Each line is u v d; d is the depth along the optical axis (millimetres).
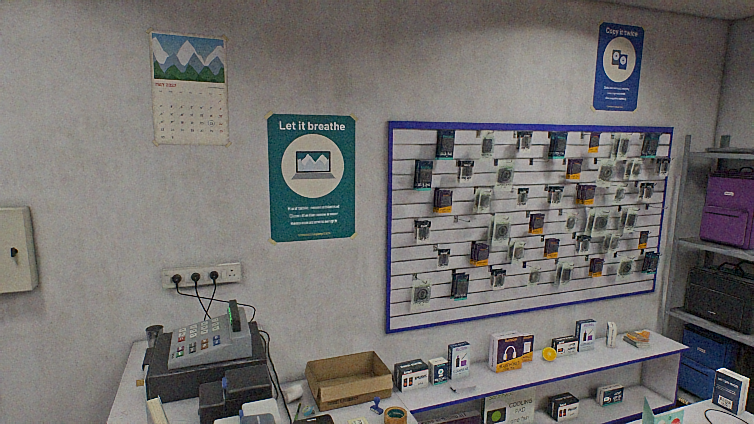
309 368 2159
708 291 2882
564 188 2675
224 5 1896
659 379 3076
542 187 2616
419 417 2582
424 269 2422
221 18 1900
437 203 2314
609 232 2789
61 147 1772
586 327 2796
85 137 1795
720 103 3057
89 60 1759
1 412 1844
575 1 2517
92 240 1861
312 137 2115
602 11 2593
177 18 1843
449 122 2333
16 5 1653
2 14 1643
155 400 1128
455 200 2422
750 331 2698
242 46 1946
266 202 2089
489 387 2404
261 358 1624
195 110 1920
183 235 1983
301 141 2100
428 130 2300
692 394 3067
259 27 1958
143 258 1941
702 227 2910
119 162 1851
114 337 1950
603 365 2647
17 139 1718
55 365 1886
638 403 2978
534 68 2491
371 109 2197
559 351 2733
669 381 3009
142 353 1873
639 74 2766
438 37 2261
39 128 1737
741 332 2722
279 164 2081
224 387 1411
